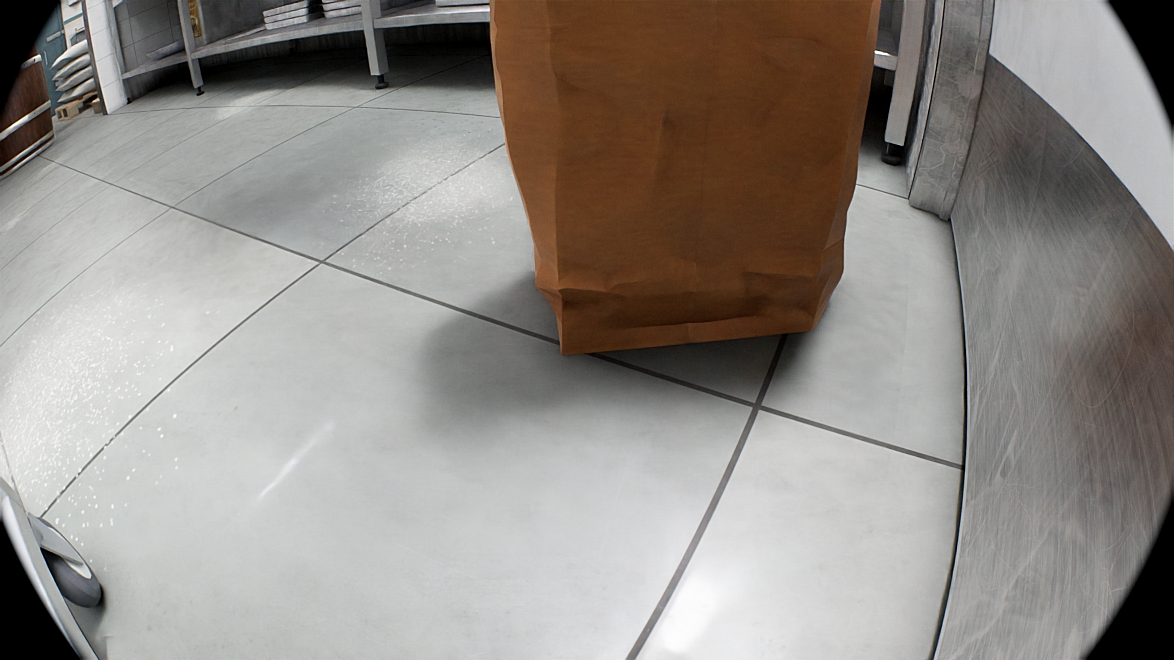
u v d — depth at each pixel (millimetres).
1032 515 226
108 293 654
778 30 351
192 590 314
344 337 558
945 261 647
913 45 737
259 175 950
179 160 1128
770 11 334
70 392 479
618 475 422
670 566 357
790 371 503
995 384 374
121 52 2139
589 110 387
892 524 363
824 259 502
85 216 940
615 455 437
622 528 384
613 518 391
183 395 486
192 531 359
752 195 451
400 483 416
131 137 1510
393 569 354
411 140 1010
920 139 739
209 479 405
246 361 530
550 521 390
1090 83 233
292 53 2215
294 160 991
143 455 417
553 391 495
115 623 267
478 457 438
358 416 472
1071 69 267
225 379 507
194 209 860
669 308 512
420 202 793
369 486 413
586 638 315
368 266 663
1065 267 276
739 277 499
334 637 305
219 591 319
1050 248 310
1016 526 241
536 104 388
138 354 538
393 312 589
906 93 800
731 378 500
